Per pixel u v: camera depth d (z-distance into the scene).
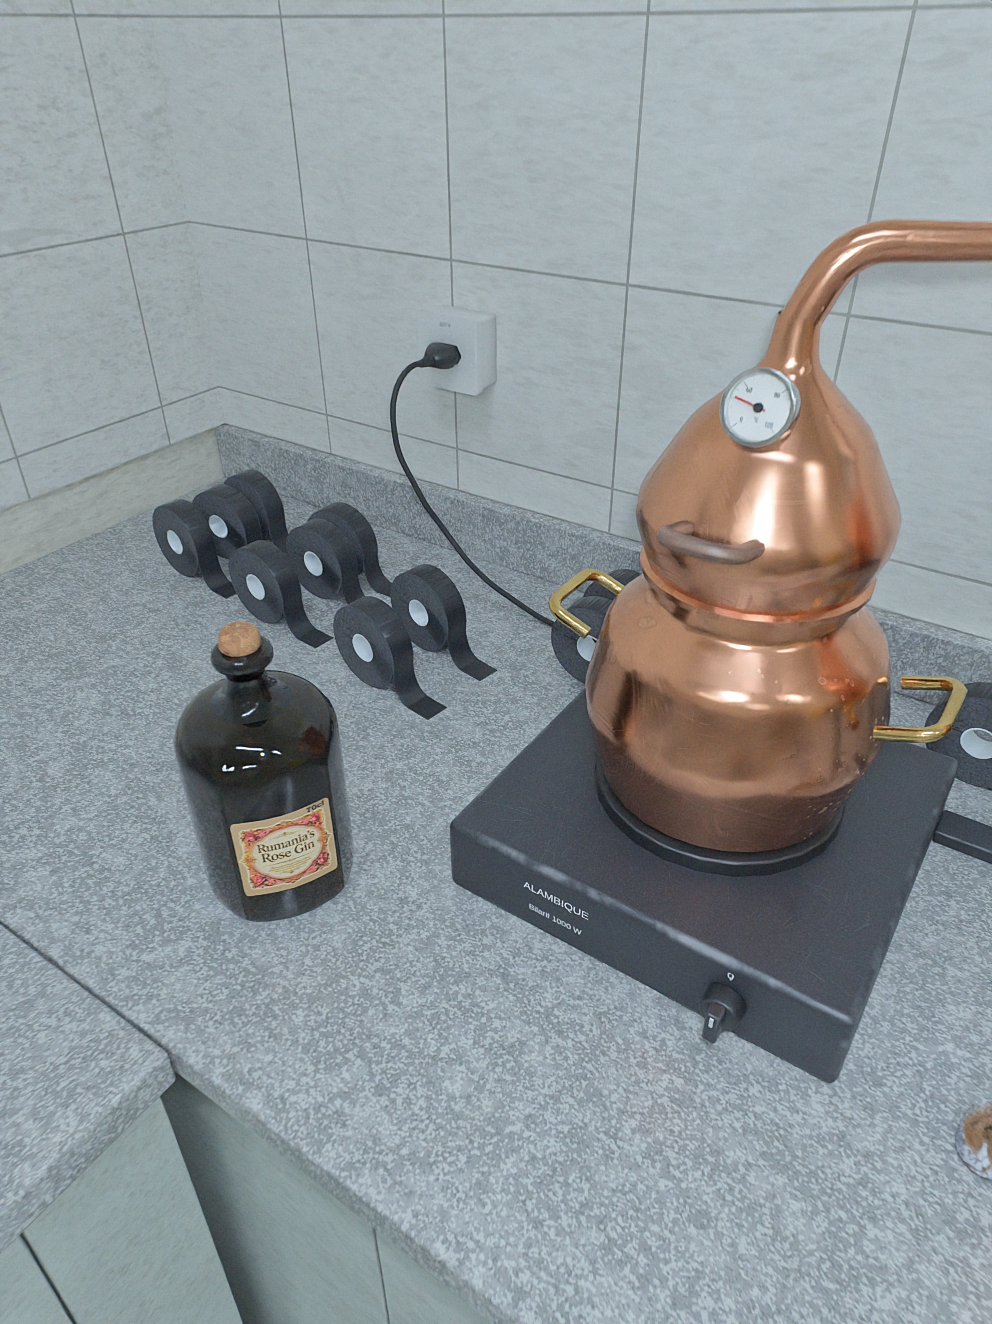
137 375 1.127
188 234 1.125
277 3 0.911
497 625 0.963
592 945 0.609
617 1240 0.477
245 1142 0.680
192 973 0.612
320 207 0.998
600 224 0.830
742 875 0.595
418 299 0.982
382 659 0.840
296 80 0.940
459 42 0.826
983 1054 0.562
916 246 0.449
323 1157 0.513
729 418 0.484
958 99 0.646
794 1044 0.542
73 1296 0.615
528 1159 0.511
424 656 0.916
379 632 0.824
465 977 0.607
